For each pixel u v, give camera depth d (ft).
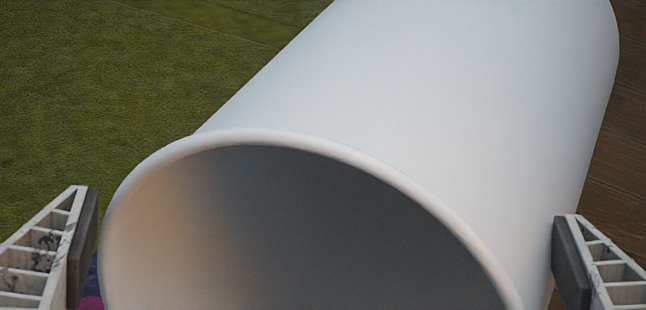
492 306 1.205
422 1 1.135
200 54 3.617
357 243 1.274
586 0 1.226
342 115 1.003
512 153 1.049
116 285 1.094
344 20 1.128
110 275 1.085
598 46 1.218
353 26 1.112
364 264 1.263
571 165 1.122
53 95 3.455
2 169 3.254
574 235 1.031
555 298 3.125
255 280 1.209
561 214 1.092
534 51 1.134
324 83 1.039
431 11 1.123
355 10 1.140
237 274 1.200
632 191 3.399
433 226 1.299
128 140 3.360
